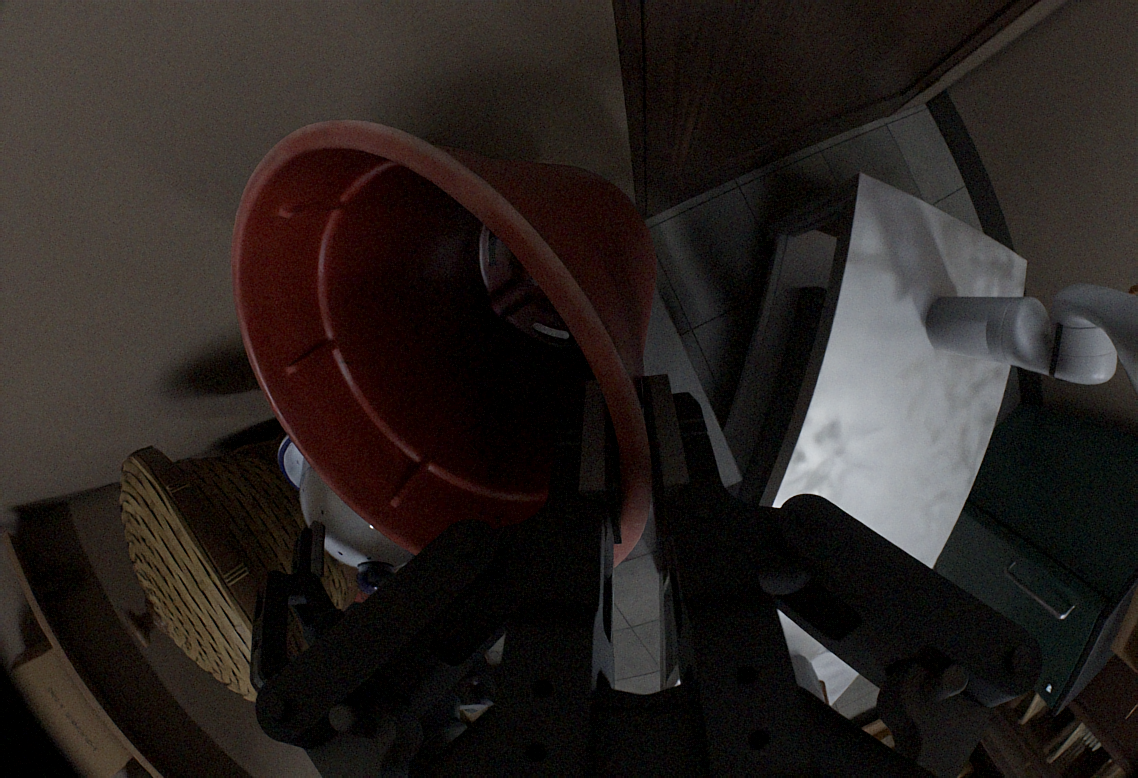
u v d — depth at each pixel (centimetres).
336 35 13.6
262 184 7.7
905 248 49.9
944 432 50.2
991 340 34.9
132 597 31.6
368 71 17.4
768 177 101.1
